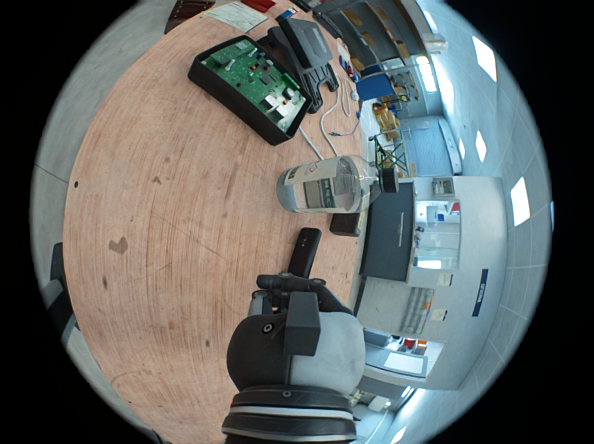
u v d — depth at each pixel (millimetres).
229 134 228
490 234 1113
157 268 156
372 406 2526
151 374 96
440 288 1648
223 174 226
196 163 195
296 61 259
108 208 106
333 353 59
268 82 223
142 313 127
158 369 111
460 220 1658
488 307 754
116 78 284
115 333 80
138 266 136
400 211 2345
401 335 1818
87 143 64
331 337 67
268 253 286
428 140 4661
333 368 51
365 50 1389
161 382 102
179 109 164
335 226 401
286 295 160
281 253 307
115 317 91
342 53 616
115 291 103
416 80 3331
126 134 113
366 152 2903
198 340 181
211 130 206
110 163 103
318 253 389
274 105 222
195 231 198
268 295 152
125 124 108
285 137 250
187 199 190
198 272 198
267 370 50
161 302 152
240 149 244
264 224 280
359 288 2729
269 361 54
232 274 237
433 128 4463
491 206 1148
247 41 168
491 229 1108
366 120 3150
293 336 55
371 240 2611
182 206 185
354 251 538
